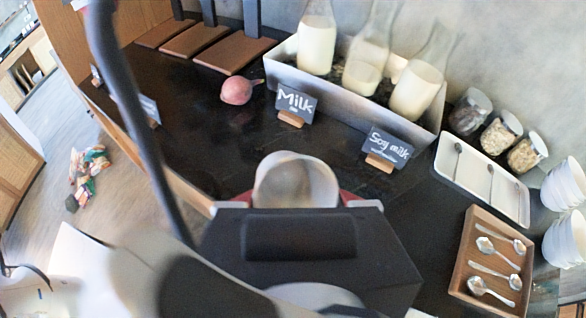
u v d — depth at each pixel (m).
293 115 0.505
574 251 0.299
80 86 0.520
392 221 0.427
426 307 0.350
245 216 0.150
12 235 0.749
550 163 0.549
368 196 0.448
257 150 0.468
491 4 0.356
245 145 0.471
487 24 0.403
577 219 0.354
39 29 1.110
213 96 0.532
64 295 0.282
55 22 0.315
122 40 0.651
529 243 0.407
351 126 0.531
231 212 0.154
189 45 0.617
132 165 1.305
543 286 0.374
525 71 0.424
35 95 1.530
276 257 0.113
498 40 0.416
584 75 0.293
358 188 0.454
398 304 0.106
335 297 0.086
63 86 1.637
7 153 0.663
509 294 0.357
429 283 0.373
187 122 0.484
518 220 0.447
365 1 0.533
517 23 0.348
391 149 0.453
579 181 0.409
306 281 0.101
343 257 0.116
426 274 0.381
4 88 0.921
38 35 1.146
